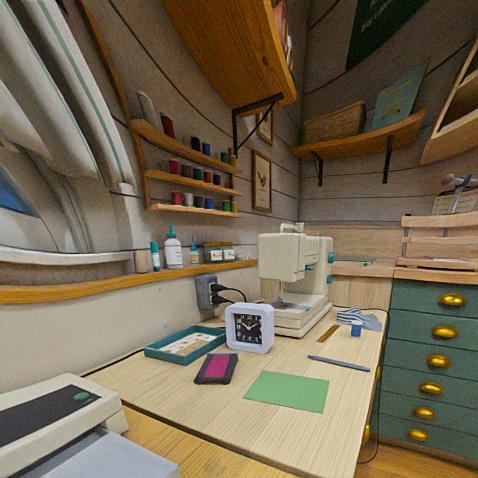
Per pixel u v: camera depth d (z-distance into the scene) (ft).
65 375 1.253
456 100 3.623
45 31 1.492
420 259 3.268
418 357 3.476
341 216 5.311
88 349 1.745
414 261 3.261
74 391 1.110
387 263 3.919
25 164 1.693
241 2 2.260
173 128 2.212
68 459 0.976
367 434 1.440
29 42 1.501
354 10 4.510
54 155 1.631
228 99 2.931
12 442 0.863
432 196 4.512
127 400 1.431
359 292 3.532
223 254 3.158
